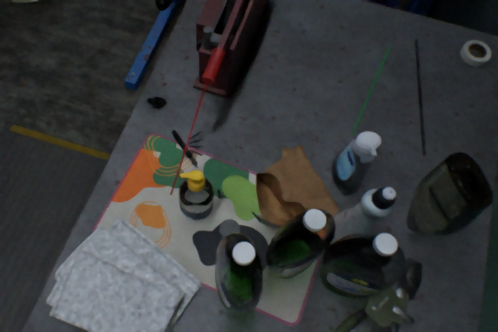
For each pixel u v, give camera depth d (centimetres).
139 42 222.2
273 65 112.3
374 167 101.2
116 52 219.4
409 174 100.7
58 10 229.4
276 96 108.6
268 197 97.0
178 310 86.1
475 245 94.3
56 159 193.9
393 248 69.2
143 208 96.0
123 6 231.4
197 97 108.1
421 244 94.2
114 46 220.9
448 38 116.7
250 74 111.1
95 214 95.6
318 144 103.4
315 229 70.0
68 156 194.6
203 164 100.5
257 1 102.9
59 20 226.8
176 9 230.2
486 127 106.0
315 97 108.6
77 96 208.7
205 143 103.0
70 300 86.3
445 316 88.4
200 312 87.8
